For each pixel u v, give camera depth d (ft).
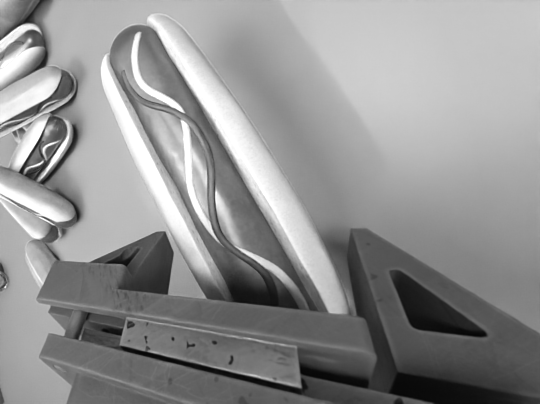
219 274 0.373
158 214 0.713
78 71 0.852
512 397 0.192
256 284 0.334
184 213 0.385
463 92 0.309
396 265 0.270
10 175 1.000
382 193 0.377
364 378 0.195
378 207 0.383
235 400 0.187
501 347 0.205
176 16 0.559
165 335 0.245
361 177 0.390
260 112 0.475
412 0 0.323
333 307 0.303
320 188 0.430
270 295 0.326
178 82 0.383
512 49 0.280
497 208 0.307
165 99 0.377
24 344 2.079
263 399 0.181
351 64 0.374
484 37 0.291
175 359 0.230
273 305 0.324
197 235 0.381
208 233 0.365
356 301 0.319
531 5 0.268
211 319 0.229
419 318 0.270
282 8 0.421
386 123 0.360
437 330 0.256
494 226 0.311
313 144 0.426
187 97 0.379
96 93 0.807
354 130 0.386
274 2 0.427
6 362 2.809
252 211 0.347
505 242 0.308
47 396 1.883
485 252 0.320
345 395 0.185
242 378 0.207
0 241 2.002
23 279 1.754
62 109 0.970
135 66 0.395
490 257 0.318
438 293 0.242
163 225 0.707
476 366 0.204
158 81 0.383
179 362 0.231
